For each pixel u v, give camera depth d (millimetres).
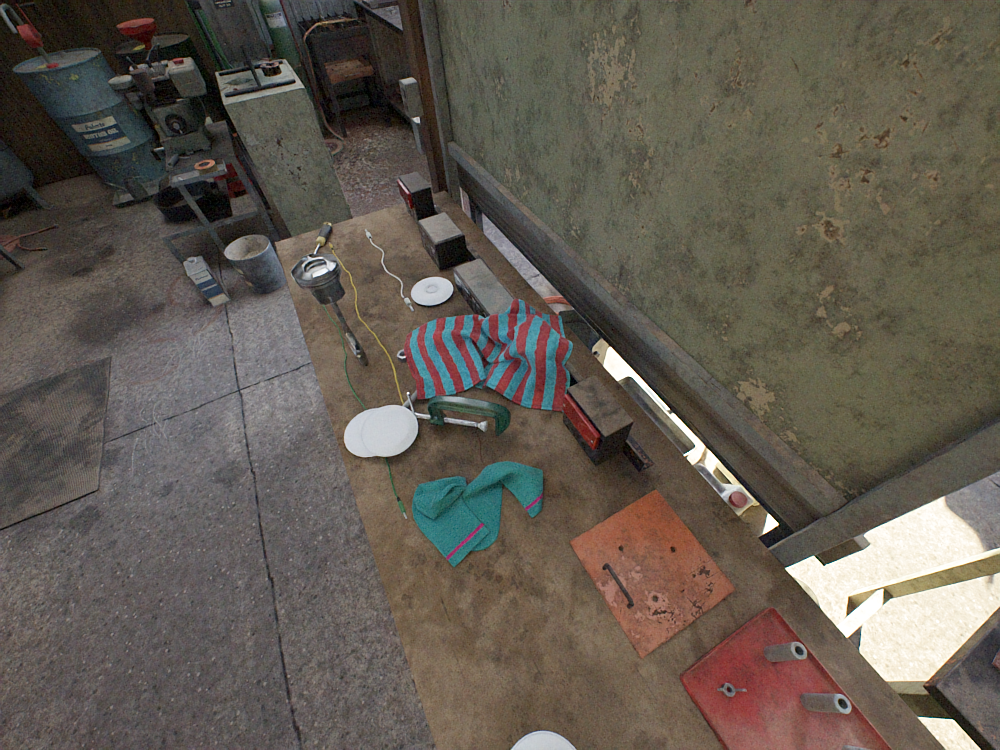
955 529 1540
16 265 2822
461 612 695
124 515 1700
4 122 3238
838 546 669
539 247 1191
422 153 1543
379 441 864
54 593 1521
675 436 1586
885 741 556
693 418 876
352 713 1277
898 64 365
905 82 366
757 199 536
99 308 2529
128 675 1356
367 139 3894
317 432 1916
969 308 390
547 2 728
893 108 380
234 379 2132
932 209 385
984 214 355
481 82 1058
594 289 934
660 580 709
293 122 2304
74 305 2557
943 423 448
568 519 785
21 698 1323
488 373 990
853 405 532
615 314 981
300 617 1447
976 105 333
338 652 1379
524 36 825
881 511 516
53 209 3331
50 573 1566
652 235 735
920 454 482
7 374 2218
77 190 3519
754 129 502
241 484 1769
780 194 507
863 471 556
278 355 2224
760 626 663
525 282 1215
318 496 1723
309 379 2113
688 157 603
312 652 1381
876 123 396
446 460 870
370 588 1498
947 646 1318
